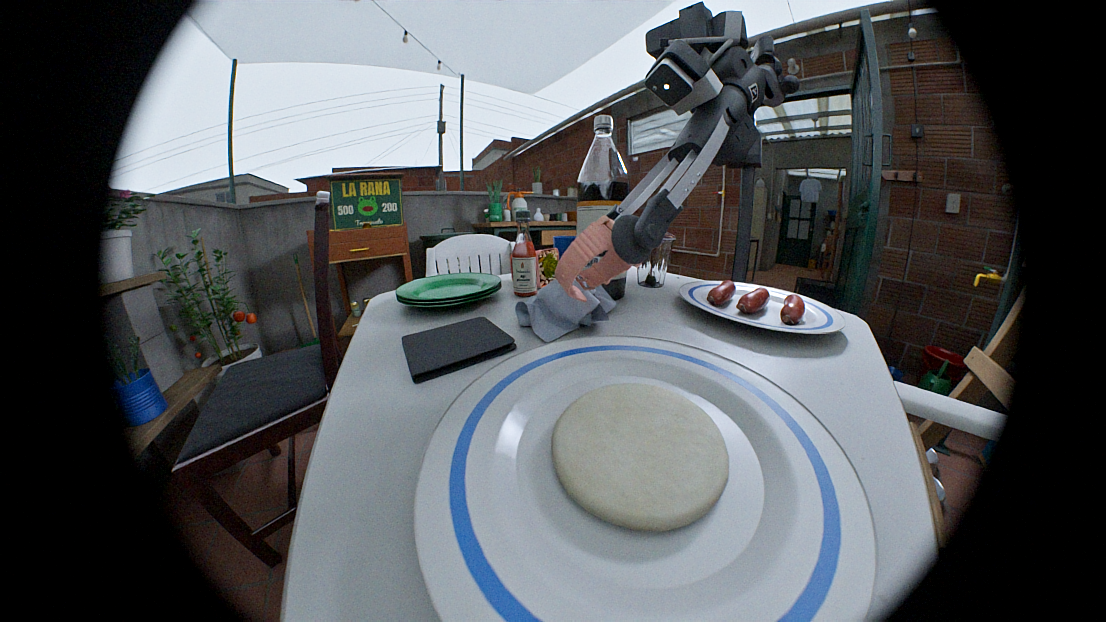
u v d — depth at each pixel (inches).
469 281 18.51
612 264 9.59
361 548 2.46
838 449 3.17
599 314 12.35
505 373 7.02
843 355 7.52
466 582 2.03
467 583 2.02
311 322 54.25
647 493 3.43
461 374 7.99
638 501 3.30
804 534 2.11
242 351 30.47
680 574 2.31
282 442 25.87
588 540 3.00
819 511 2.32
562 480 3.92
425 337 9.81
